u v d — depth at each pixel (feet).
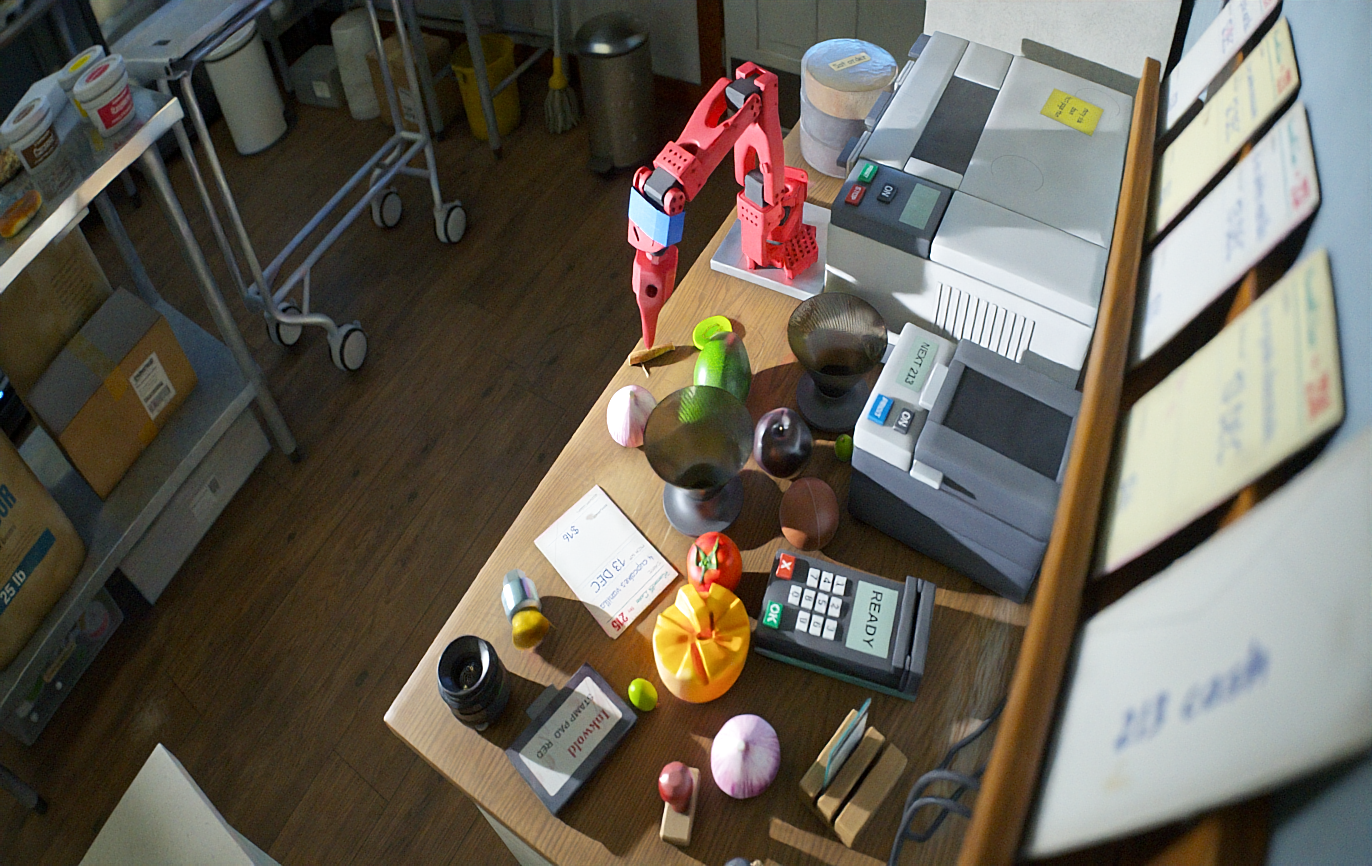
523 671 2.503
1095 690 0.898
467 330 7.230
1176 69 1.797
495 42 8.992
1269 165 1.098
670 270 2.844
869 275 2.894
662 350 3.229
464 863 4.543
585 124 9.127
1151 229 1.484
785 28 7.863
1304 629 0.587
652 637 2.544
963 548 2.473
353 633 5.500
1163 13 3.148
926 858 2.080
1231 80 1.408
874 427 2.433
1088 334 2.498
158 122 4.236
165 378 5.462
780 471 2.756
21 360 5.038
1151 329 1.272
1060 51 3.571
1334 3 0.965
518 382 6.797
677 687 2.318
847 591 2.435
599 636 2.559
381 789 4.827
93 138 4.207
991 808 0.876
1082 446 1.165
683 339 3.296
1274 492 0.815
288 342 7.168
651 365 3.225
